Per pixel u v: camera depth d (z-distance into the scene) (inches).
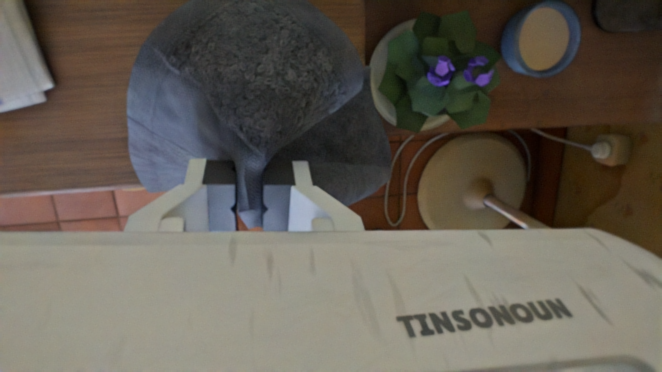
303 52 4.96
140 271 3.07
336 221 4.32
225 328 2.76
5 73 10.49
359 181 10.35
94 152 12.01
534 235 4.01
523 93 22.96
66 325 2.63
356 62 5.28
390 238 3.73
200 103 4.91
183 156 6.25
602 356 2.91
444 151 48.51
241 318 2.84
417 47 18.04
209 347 2.63
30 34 10.38
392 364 2.68
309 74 4.95
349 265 3.37
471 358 2.78
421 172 49.89
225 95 4.77
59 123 11.62
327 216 4.45
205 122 5.02
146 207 4.19
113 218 46.12
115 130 11.91
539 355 2.86
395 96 18.44
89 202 45.17
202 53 4.85
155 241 3.36
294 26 5.07
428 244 3.69
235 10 5.08
